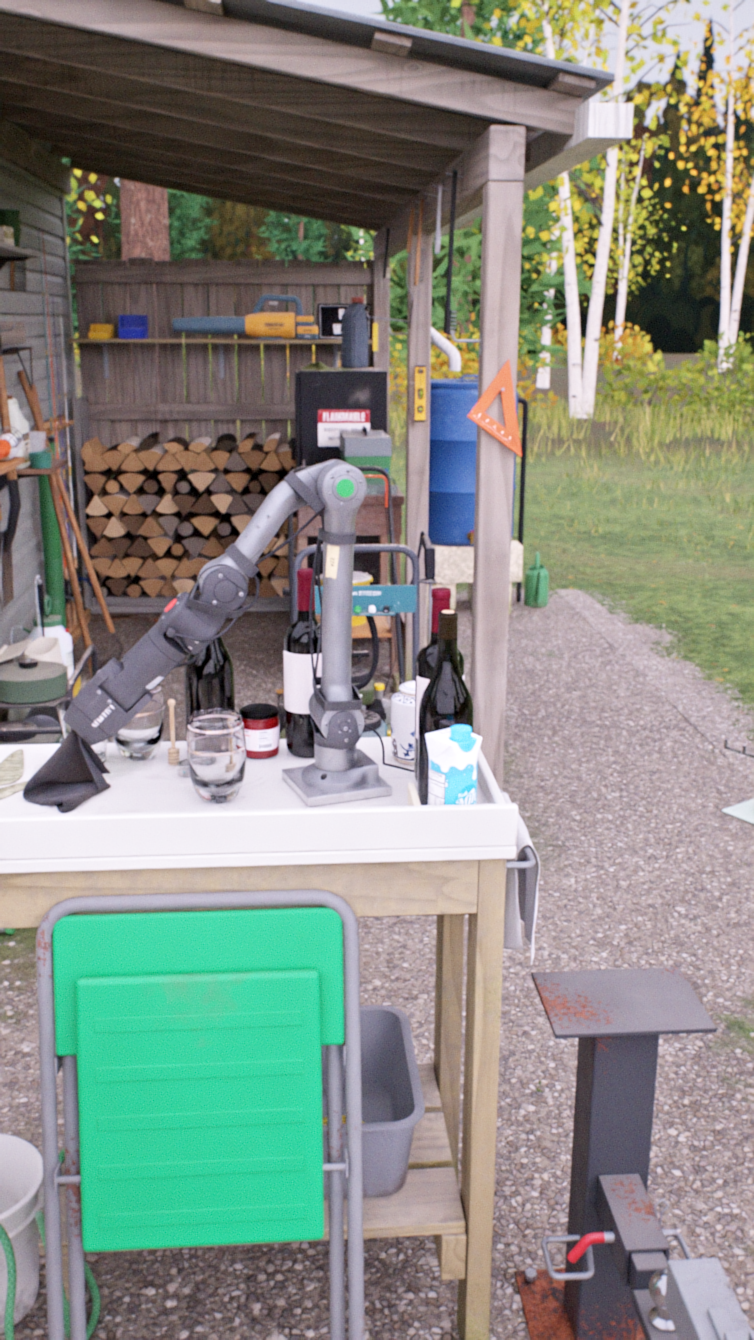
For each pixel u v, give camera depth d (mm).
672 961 3204
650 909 3488
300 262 6938
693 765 4627
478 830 1690
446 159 4148
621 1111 1871
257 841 1669
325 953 1703
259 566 6919
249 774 1968
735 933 3353
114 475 7183
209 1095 1674
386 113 3563
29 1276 2038
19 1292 2019
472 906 1739
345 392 6174
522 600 7361
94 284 6884
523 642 6394
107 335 6664
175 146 5125
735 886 3633
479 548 3362
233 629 6630
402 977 3119
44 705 4287
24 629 5237
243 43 2964
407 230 5077
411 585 3925
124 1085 1664
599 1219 1894
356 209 6330
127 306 6930
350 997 1707
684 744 4857
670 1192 2352
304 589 1975
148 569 6871
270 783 1930
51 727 4289
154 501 6779
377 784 1885
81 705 1813
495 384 3232
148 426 7121
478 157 3249
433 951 3248
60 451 6545
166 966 1687
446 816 1681
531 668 5913
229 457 6827
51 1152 1688
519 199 3118
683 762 4658
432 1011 2965
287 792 1893
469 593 7285
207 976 1666
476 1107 1832
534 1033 2876
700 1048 2820
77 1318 1731
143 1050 1663
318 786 1867
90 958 1678
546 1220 2277
